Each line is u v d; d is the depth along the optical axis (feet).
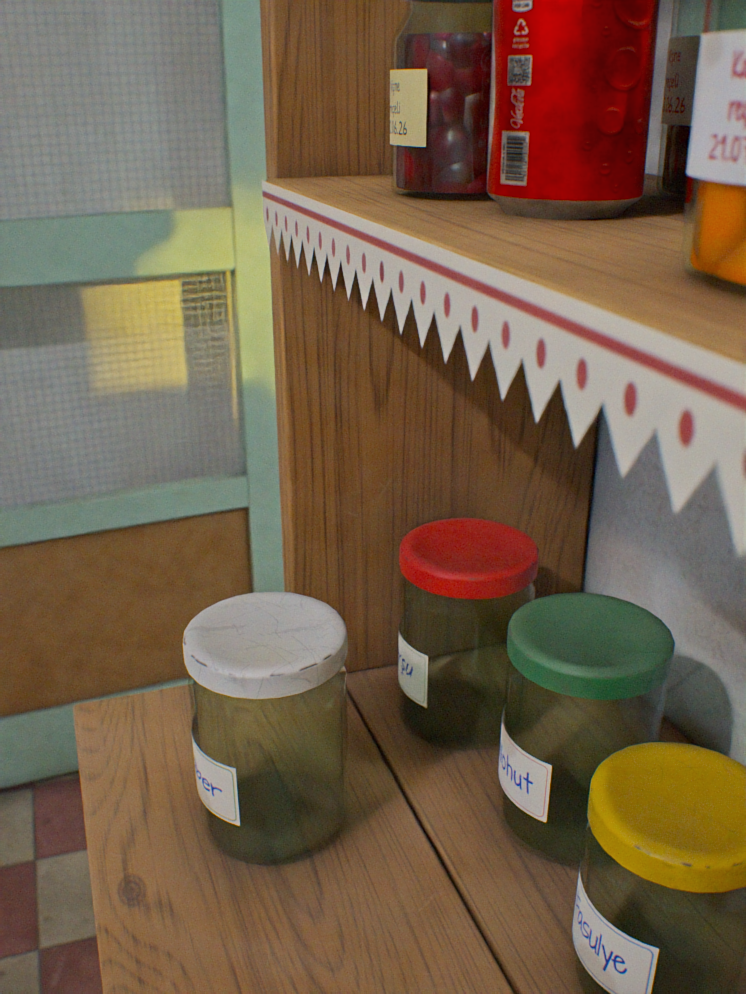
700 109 0.815
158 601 5.820
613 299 0.809
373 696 2.312
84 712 2.250
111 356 5.735
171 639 5.951
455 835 1.879
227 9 4.717
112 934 1.653
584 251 1.041
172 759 2.093
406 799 2.006
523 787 1.775
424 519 2.296
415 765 2.076
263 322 5.395
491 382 2.213
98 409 5.266
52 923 4.932
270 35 1.788
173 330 5.795
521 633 1.734
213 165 5.508
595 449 2.403
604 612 1.809
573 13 1.159
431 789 2.004
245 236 5.177
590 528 2.478
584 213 1.273
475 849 1.844
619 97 1.203
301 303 1.999
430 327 2.113
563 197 1.246
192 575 5.844
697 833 1.338
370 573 2.304
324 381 2.081
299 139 1.872
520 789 1.784
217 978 1.570
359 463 2.184
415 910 1.703
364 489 2.213
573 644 1.706
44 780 5.976
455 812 1.939
